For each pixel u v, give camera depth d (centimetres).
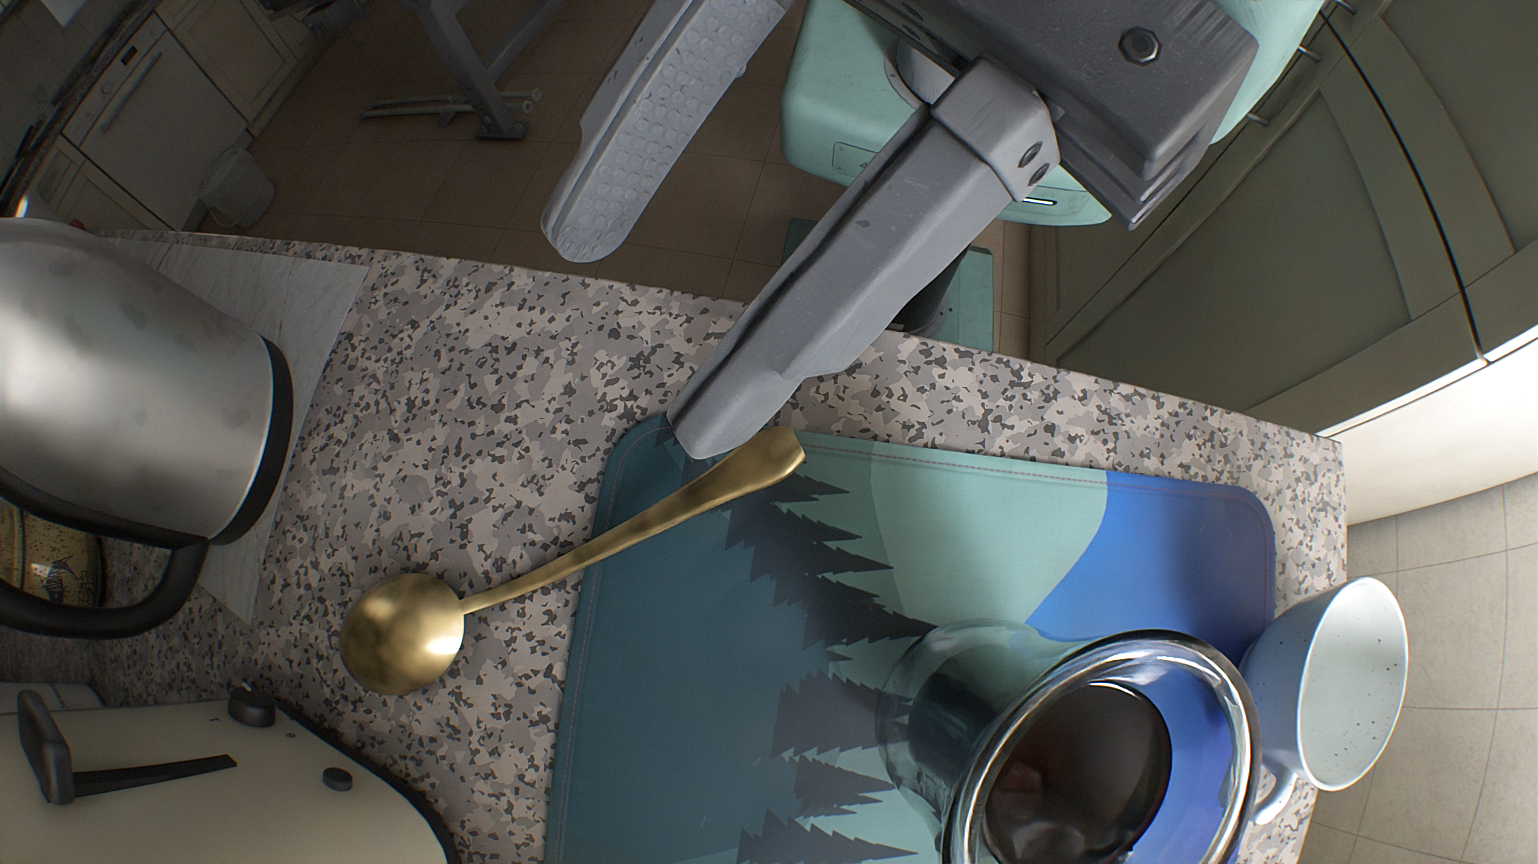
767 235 132.2
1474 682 25.5
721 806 17.4
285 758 13.2
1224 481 21.5
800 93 46.8
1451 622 32.8
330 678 18.5
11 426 6.4
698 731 18.4
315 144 154.5
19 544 10.8
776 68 154.3
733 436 10.3
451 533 21.1
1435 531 39.8
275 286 25.7
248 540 20.4
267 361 21.7
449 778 17.4
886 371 23.5
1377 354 28.3
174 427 14.6
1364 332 30.5
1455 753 23.7
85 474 10.2
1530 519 23.5
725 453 22.1
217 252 27.2
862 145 47.6
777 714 18.7
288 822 10.0
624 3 170.8
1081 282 97.9
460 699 18.7
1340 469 21.4
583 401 23.1
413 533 21.0
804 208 135.0
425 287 25.2
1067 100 5.1
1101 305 86.3
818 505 21.4
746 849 16.8
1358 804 35.6
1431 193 21.5
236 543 20.3
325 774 13.4
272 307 25.2
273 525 20.9
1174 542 20.5
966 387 23.2
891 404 23.0
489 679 19.1
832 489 21.6
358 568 20.4
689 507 19.4
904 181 7.1
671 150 11.3
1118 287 80.5
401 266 25.8
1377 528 51.4
